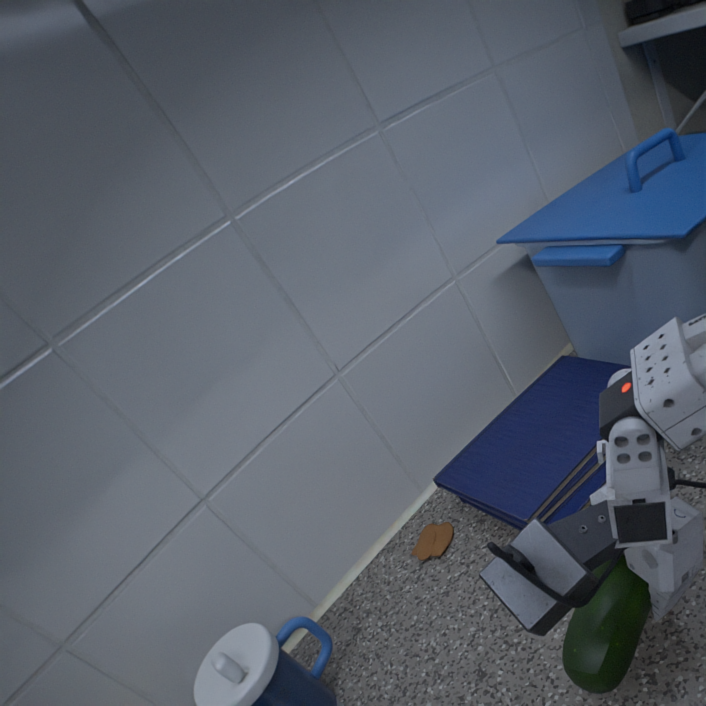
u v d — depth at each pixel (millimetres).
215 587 435
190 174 337
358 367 486
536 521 290
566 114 571
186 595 417
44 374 307
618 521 289
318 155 400
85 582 355
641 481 273
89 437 336
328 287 443
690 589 403
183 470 394
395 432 535
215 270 371
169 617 410
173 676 422
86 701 370
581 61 562
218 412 403
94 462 343
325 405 472
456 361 565
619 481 274
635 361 269
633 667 378
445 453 587
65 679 356
